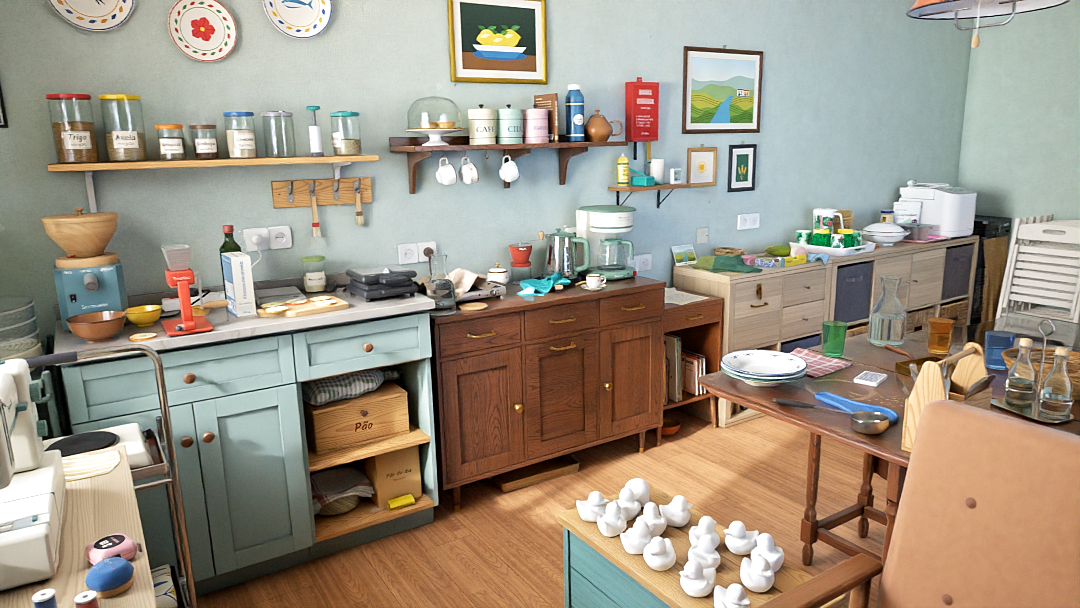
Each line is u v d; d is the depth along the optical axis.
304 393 2.516
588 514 1.842
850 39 4.235
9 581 1.118
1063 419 1.667
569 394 2.992
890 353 2.222
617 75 3.383
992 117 4.872
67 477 1.517
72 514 1.364
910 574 1.350
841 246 3.922
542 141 2.996
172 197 2.472
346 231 2.817
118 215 2.395
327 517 2.601
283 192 2.648
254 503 2.321
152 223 2.453
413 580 2.396
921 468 1.354
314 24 2.612
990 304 4.811
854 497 2.882
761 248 4.130
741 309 3.512
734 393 1.907
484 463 2.813
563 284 2.987
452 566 2.471
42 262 2.305
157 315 2.224
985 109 4.902
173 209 2.480
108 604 1.091
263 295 2.525
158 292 2.499
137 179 2.407
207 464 2.214
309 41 2.624
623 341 3.102
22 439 1.327
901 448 1.545
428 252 2.976
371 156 2.617
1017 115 4.743
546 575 2.408
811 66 4.093
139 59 2.352
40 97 2.229
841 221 4.141
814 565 2.432
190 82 2.442
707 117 3.724
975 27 1.834
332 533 2.496
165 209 2.467
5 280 2.261
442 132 2.756
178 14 2.374
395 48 2.797
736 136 3.869
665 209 3.687
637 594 1.678
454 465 2.740
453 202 3.042
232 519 2.292
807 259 3.793
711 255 3.922
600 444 3.437
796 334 3.775
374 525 2.633
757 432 3.537
